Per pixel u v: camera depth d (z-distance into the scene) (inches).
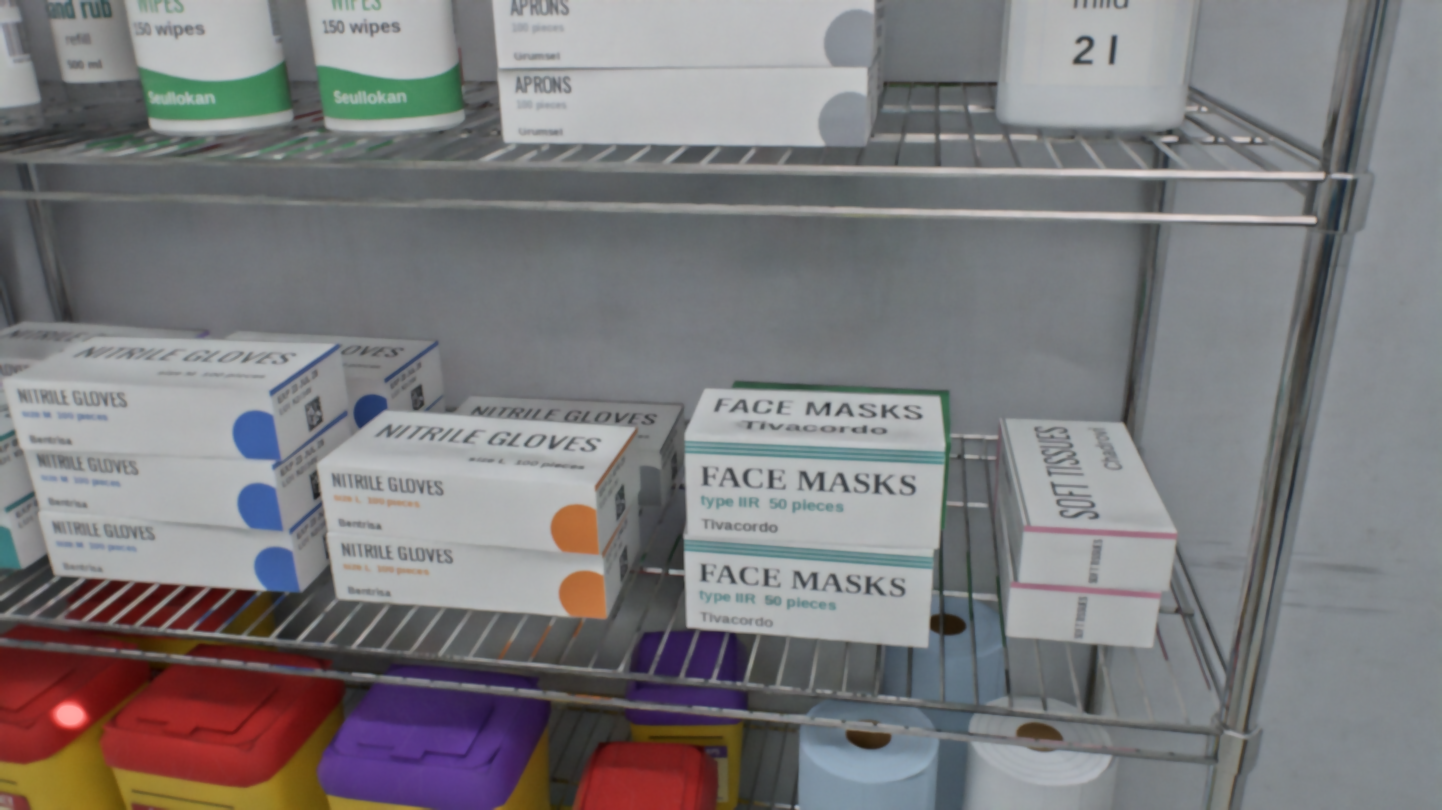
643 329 50.64
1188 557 50.15
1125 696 53.37
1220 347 46.42
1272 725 52.57
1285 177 24.48
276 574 37.06
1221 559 49.91
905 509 32.18
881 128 45.51
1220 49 42.25
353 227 51.27
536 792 44.17
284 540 36.49
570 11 28.58
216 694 43.78
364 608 59.44
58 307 53.52
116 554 37.81
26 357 45.29
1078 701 31.18
